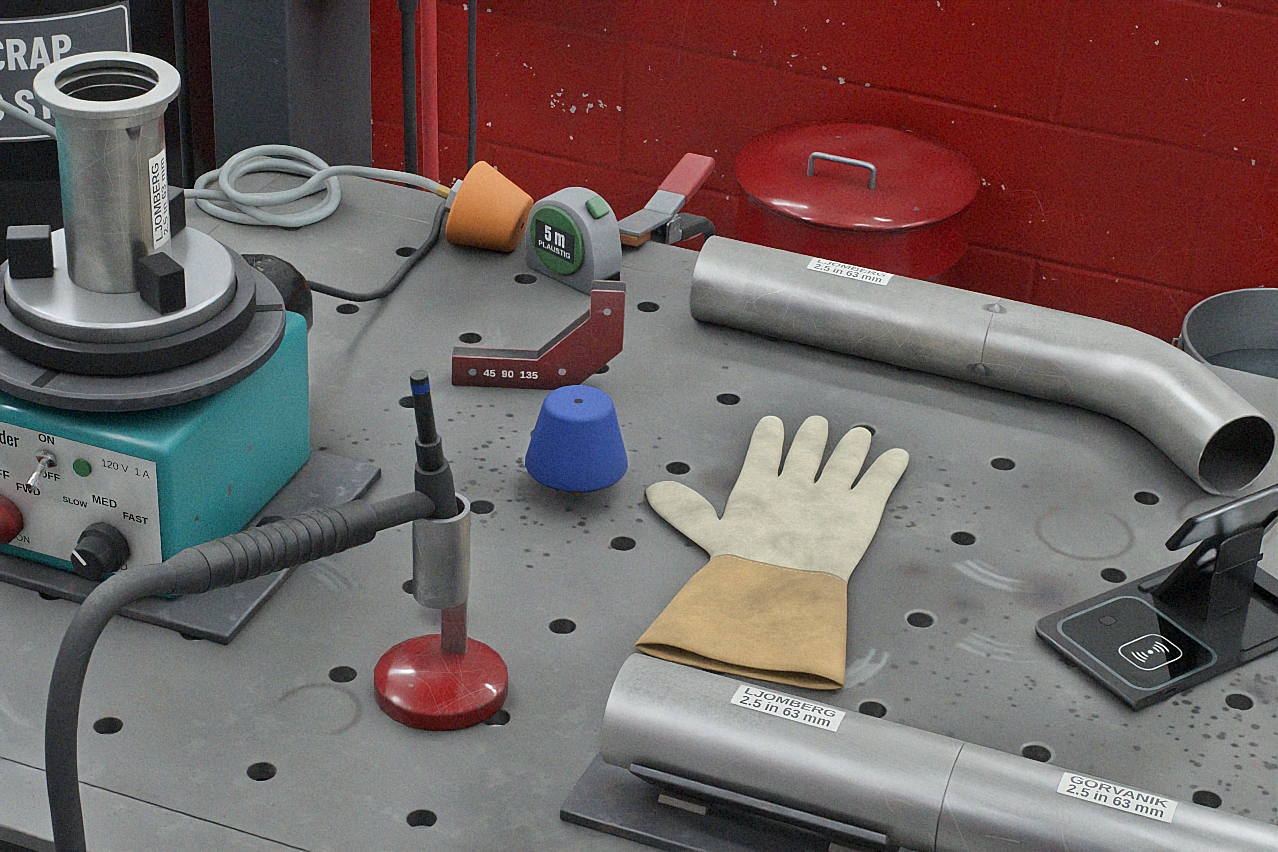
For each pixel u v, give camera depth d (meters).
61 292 1.591
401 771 1.497
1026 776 1.377
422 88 2.701
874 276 1.898
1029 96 3.418
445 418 1.825
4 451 1.600
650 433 1.819
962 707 1.569
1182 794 1.508
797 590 1.642
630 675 1.439
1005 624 1.643
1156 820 1.352
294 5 2.291
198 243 1.652
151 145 1.557
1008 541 1.723
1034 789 1.371
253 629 1.607
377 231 2.058
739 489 1.745
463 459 1.781
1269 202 3.364
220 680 1.562
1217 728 1.562
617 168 3.704
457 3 3.672
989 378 1.872
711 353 1.917
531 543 1.699
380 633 1.609
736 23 3.526
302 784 1.484
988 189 3.504
